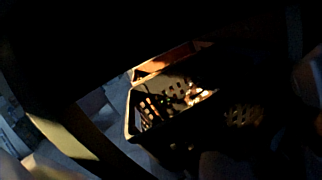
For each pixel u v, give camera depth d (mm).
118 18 84
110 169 130
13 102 1532
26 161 93
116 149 164
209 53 456
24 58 64
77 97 96
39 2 54
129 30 90
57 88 87
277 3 116
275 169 377
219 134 271
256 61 307
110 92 2685
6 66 52
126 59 97
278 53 295
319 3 94
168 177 280
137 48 97
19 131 1444
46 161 131
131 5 83
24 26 55
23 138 1482
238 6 104
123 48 94
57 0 61
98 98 1282
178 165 264
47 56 75
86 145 110
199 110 207
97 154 118
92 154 114
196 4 95
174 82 458
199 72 518
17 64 58
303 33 150
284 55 274
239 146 273
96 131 142
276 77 344
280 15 222
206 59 462
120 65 98
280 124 252
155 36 97
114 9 80
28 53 66
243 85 231
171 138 226
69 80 89
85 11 74
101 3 75
